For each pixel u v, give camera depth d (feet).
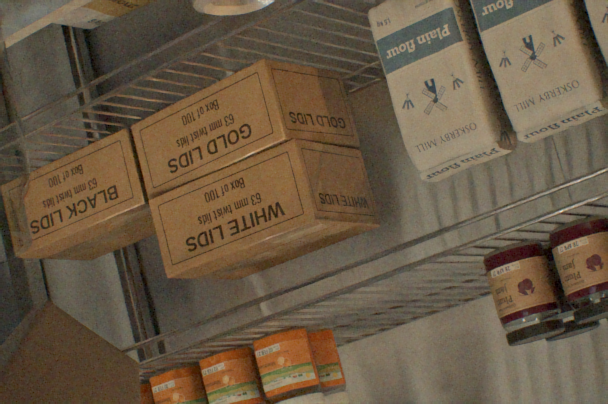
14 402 0.351
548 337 5.752
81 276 8.251
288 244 6.582
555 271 5.729
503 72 5.769
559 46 5.646
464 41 5.882
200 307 7.793
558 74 5.648
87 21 7.650
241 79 6.460
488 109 5.857
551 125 5.717
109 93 6.367
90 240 7.177
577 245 5.376
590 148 6.650
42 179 7.077
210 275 6.812
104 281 8.158
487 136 5.829
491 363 6.869
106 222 6.917
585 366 6.614
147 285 7.992
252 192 6.425
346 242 7.326
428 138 5.947
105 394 0.379
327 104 6.667
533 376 6.750
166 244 6.638
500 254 5.545
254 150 6.406
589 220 5.391
